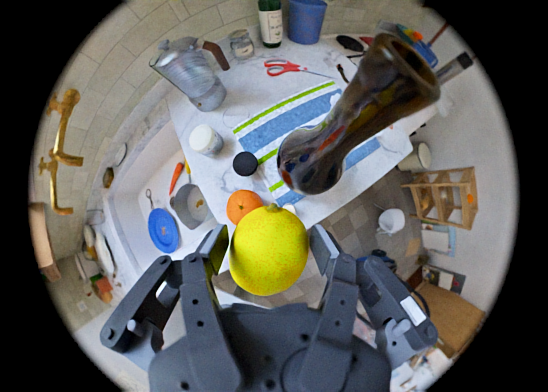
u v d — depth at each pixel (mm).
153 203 509
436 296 699
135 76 156
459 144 374
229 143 281
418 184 824
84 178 207
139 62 130
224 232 96
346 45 273
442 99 219
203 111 272
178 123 286
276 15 144
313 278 1180
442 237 758
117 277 339
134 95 202
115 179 312
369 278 54
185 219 449
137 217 476
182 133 286
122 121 234
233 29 198
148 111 283
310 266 1176
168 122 329
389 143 261
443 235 742
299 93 264
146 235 486
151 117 290
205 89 207
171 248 495
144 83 197
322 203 277
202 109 261
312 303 1197
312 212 279
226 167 284
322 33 292
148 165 423
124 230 371
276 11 132
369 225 1130
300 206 280
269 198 282
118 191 369
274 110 269
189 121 284
